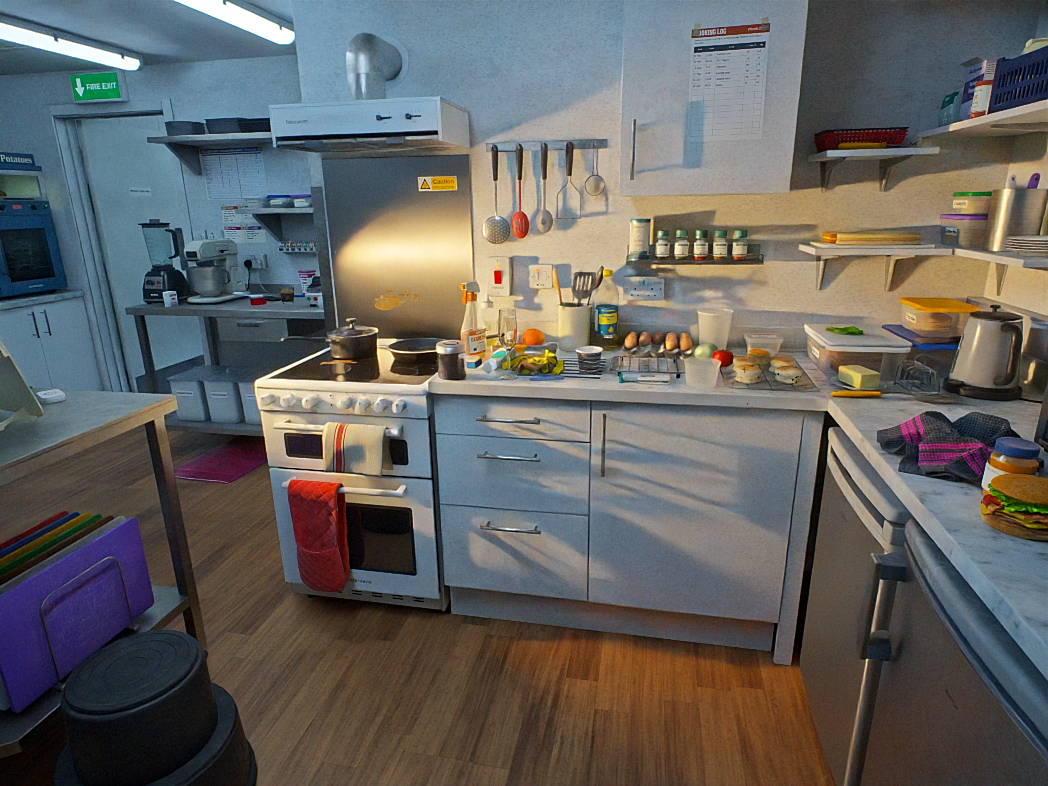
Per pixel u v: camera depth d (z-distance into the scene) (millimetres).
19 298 3973
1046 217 1791
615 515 1981
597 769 1655
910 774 1088
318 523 2123
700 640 2117
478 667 2025
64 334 4208
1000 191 1712
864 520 1414
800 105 2057
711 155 1864
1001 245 1730
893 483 1258
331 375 2132
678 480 1905
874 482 1385
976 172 2013
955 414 1583
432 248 2440
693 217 2222
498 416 1964
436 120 1994
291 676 2000
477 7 2167
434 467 2095
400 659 2067
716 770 1646
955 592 968
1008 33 1894
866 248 1926
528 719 1818
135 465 3667
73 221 4164
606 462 1936
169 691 1401
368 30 2261
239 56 3593
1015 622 831
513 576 2123
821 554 1744
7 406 1662
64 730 1807
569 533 2033
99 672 1445
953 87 1960
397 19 2231
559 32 2138
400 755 1707
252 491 3306
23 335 3933
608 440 1913
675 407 1842
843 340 1895
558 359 2201
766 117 1807
